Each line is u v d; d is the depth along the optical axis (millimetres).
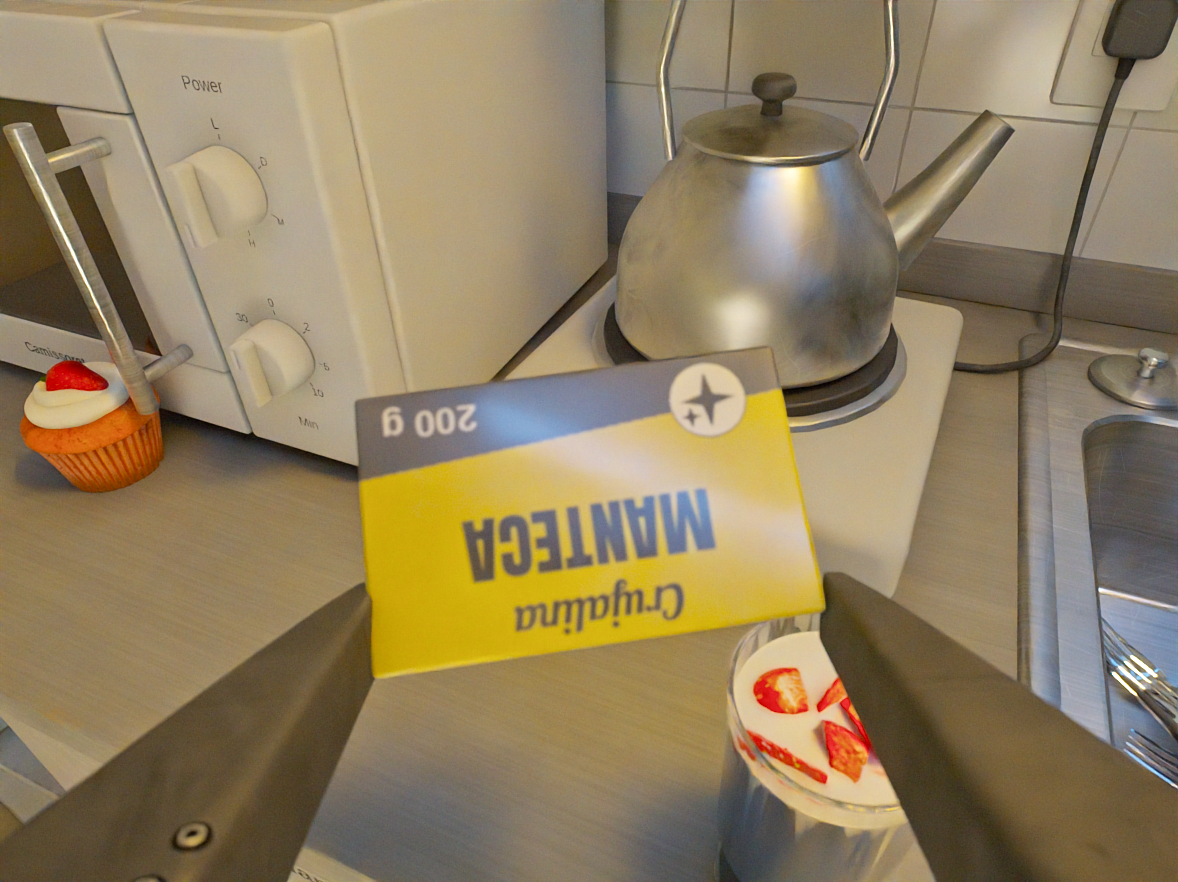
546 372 469
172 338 472
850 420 424
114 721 354
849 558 363
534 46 498
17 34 377
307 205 365
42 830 95
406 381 457
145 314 469
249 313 429
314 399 450
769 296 389
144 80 361
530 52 495
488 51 451
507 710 355
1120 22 496
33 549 442
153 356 493
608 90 688
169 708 359
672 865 300
